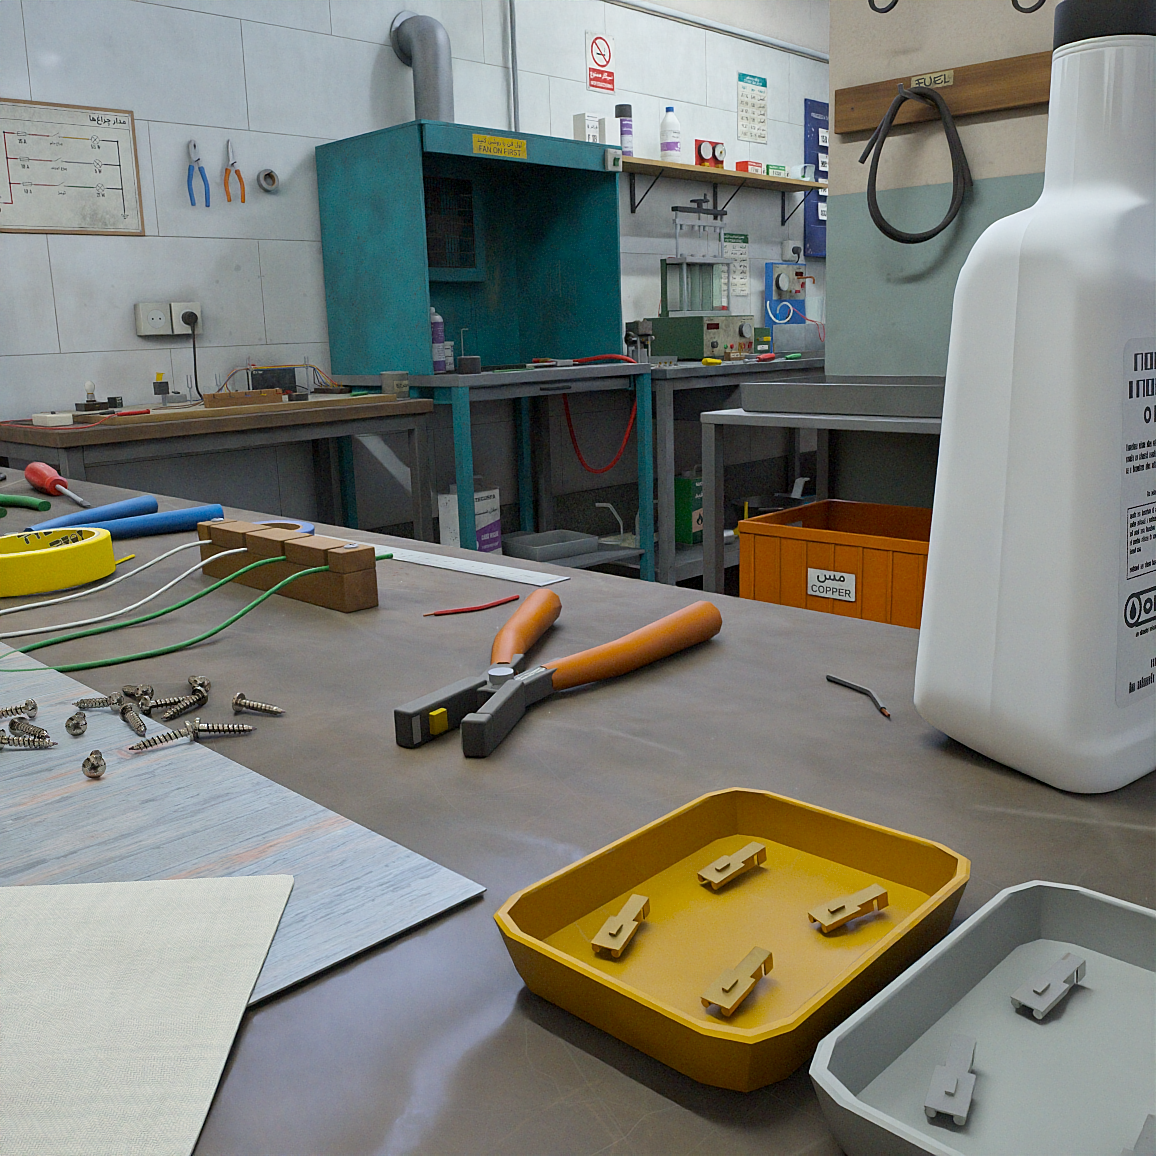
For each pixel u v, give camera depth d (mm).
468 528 3045
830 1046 198
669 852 293
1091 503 322
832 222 2120
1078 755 334
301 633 560
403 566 716
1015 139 1850
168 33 2881
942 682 370
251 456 3231
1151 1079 207
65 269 2780
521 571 684
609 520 4373
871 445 2149
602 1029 229
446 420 3733
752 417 1847
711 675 472
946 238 1966
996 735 357
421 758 389
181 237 2988
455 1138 203
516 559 727
